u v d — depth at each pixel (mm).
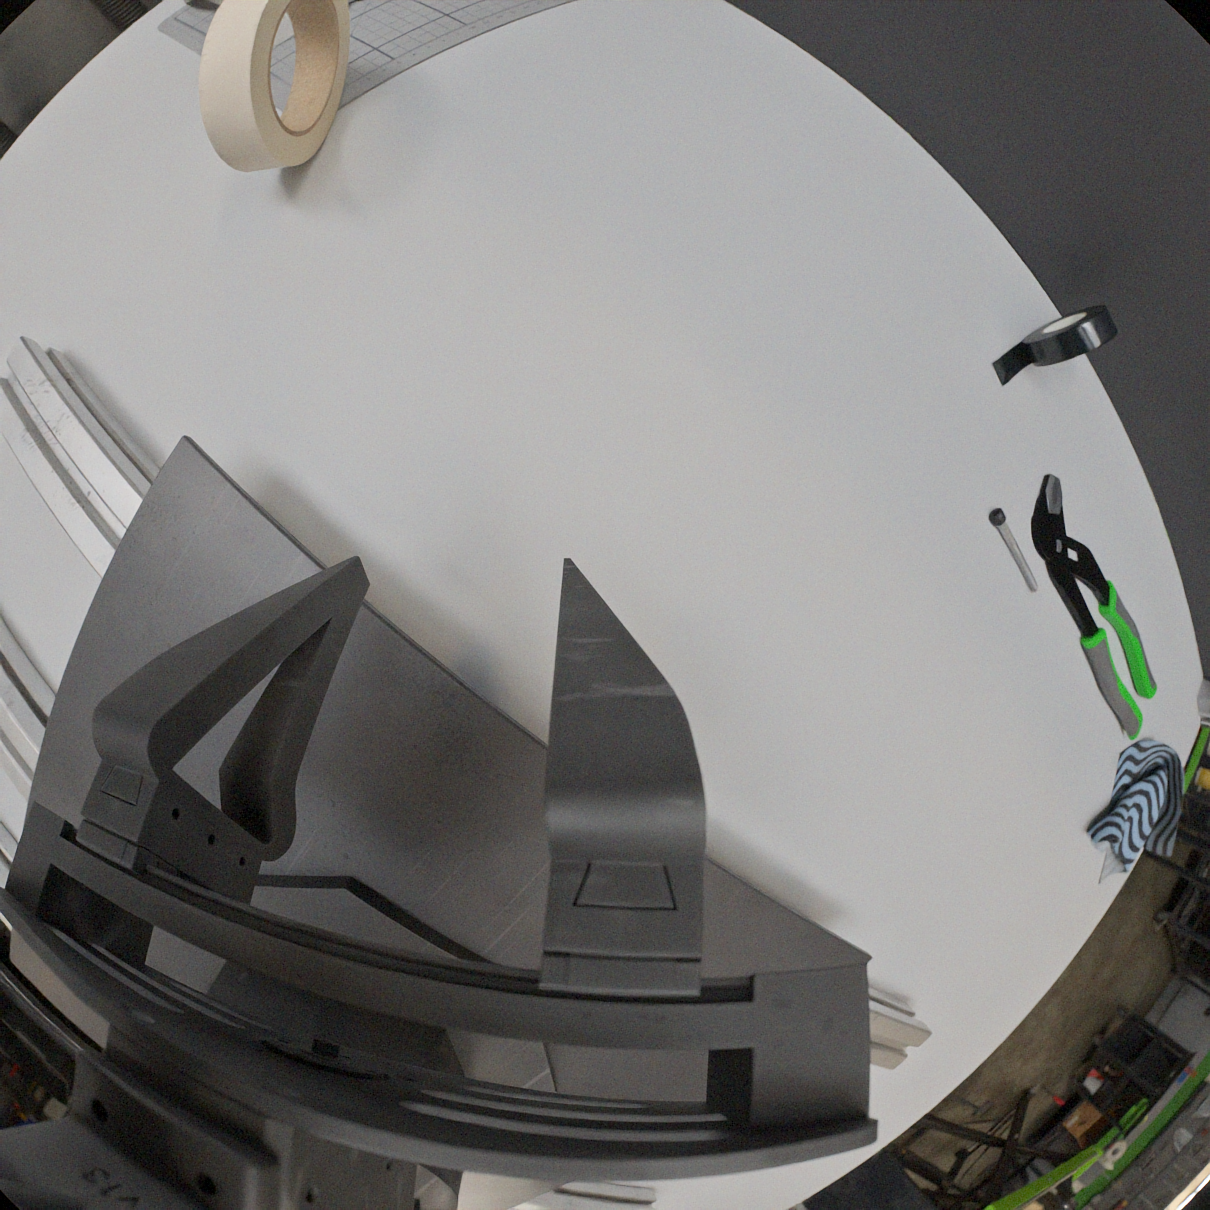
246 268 185
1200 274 126
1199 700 335
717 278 220
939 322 240
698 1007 53
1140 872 1505
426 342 205
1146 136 89
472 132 193
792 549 238
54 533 180
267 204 182
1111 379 257
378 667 171
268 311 191
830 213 224
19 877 53
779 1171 313
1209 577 271
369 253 195
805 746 250
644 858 64
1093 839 288
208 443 193
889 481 243
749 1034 50
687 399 224
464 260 202
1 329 152
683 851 63
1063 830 302
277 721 110
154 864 65
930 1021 305
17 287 150
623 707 78
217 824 85
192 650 90
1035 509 259
